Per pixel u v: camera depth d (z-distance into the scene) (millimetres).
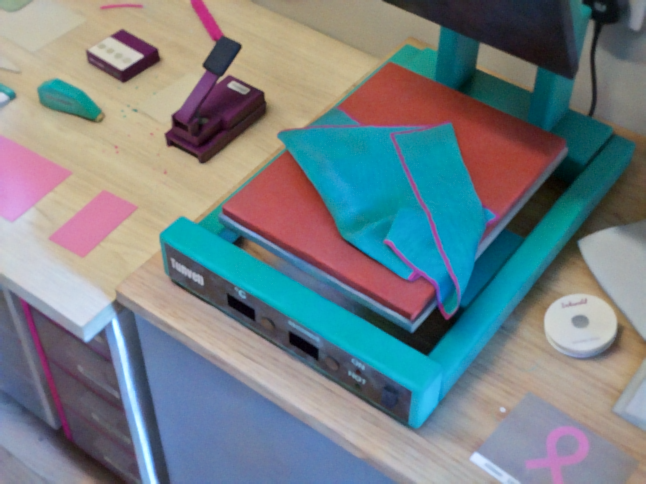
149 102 1359
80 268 1155
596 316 1005
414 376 894
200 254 993
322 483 1052
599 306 1012
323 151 1052
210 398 1100
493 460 918
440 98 1117
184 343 1030
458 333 965
